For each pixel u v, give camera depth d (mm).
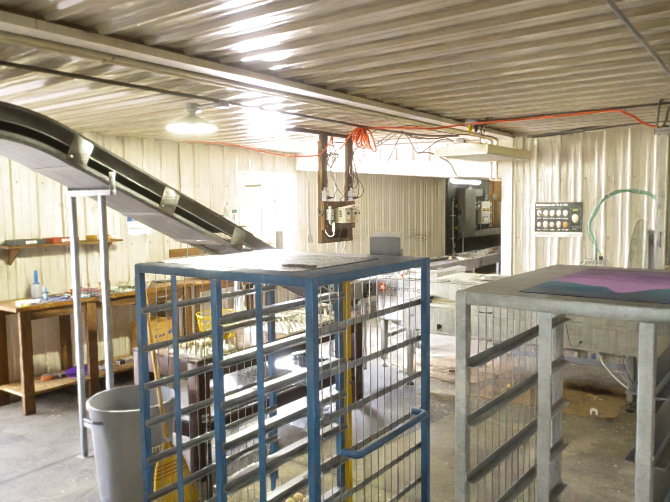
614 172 6016
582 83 3799
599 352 4662
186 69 3018
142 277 1957
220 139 6545
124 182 4278
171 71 2989
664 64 3199
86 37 2474
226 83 3293
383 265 1812
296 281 1563
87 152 3596
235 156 7450
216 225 4454
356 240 9683
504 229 6690
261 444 1682
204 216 4357
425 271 2042
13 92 3692
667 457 1105
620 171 5987
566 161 6275
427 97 4181
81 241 5619
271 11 2280
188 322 6307
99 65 3066
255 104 4329
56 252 5638
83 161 3577
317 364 1563
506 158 6323
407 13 2370
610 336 4595
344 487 2312
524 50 2979
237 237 4626
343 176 9315
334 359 2247
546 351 1165
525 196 6554
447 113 5066
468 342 1277
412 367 5663
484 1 2241
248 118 5030
